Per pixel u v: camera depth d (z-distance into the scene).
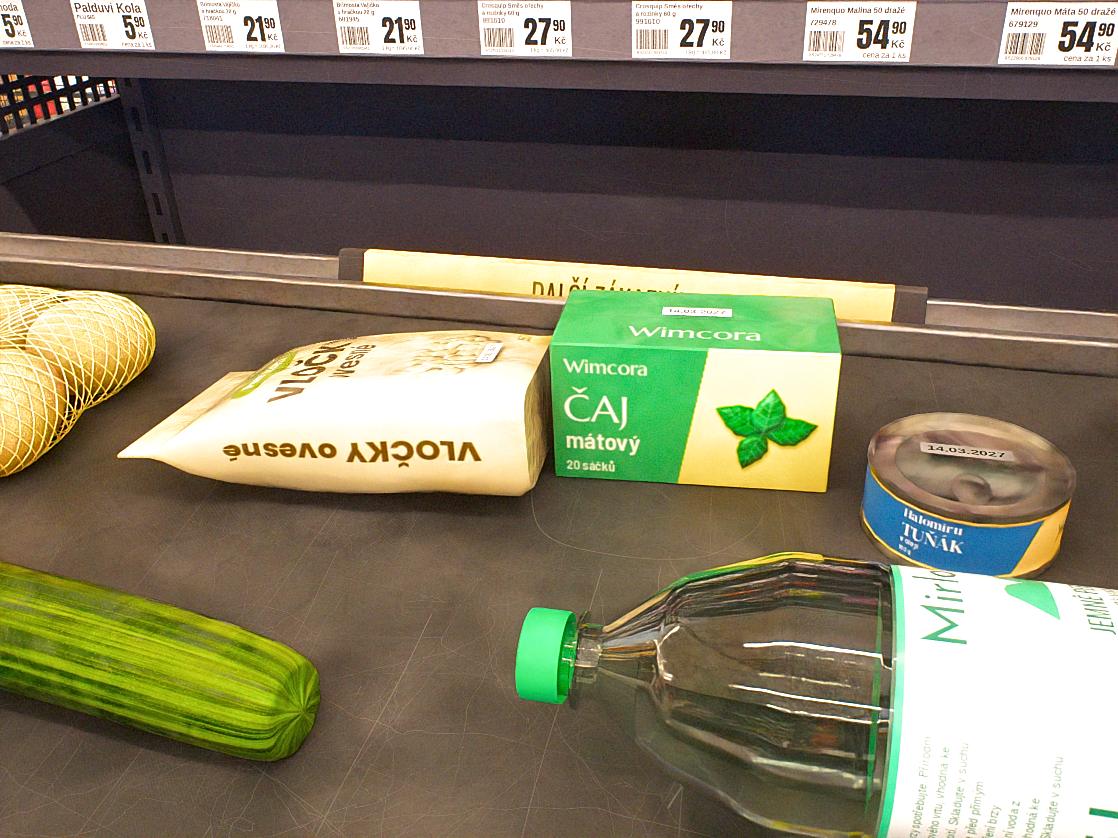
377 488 0.481
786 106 0.980
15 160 1.022
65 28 0.840
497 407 0.461
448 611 0.430
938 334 0.606
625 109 1.022
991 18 0.659
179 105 1.153
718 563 0.452
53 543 0.481
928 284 1.028
